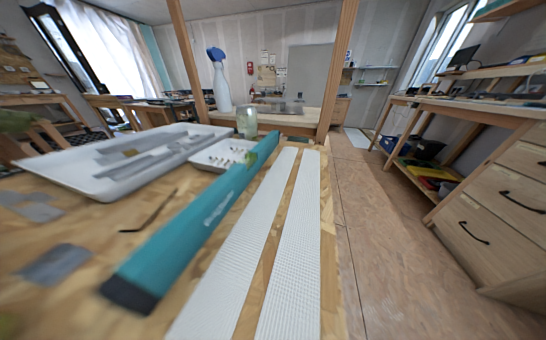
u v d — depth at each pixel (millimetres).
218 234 161
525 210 582
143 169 277
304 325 100
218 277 124
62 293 113
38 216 176
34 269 127
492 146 1155
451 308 642
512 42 1148
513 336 572
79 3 2723
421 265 798
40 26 2348
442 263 809
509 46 1162
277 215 187
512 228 608
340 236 945
